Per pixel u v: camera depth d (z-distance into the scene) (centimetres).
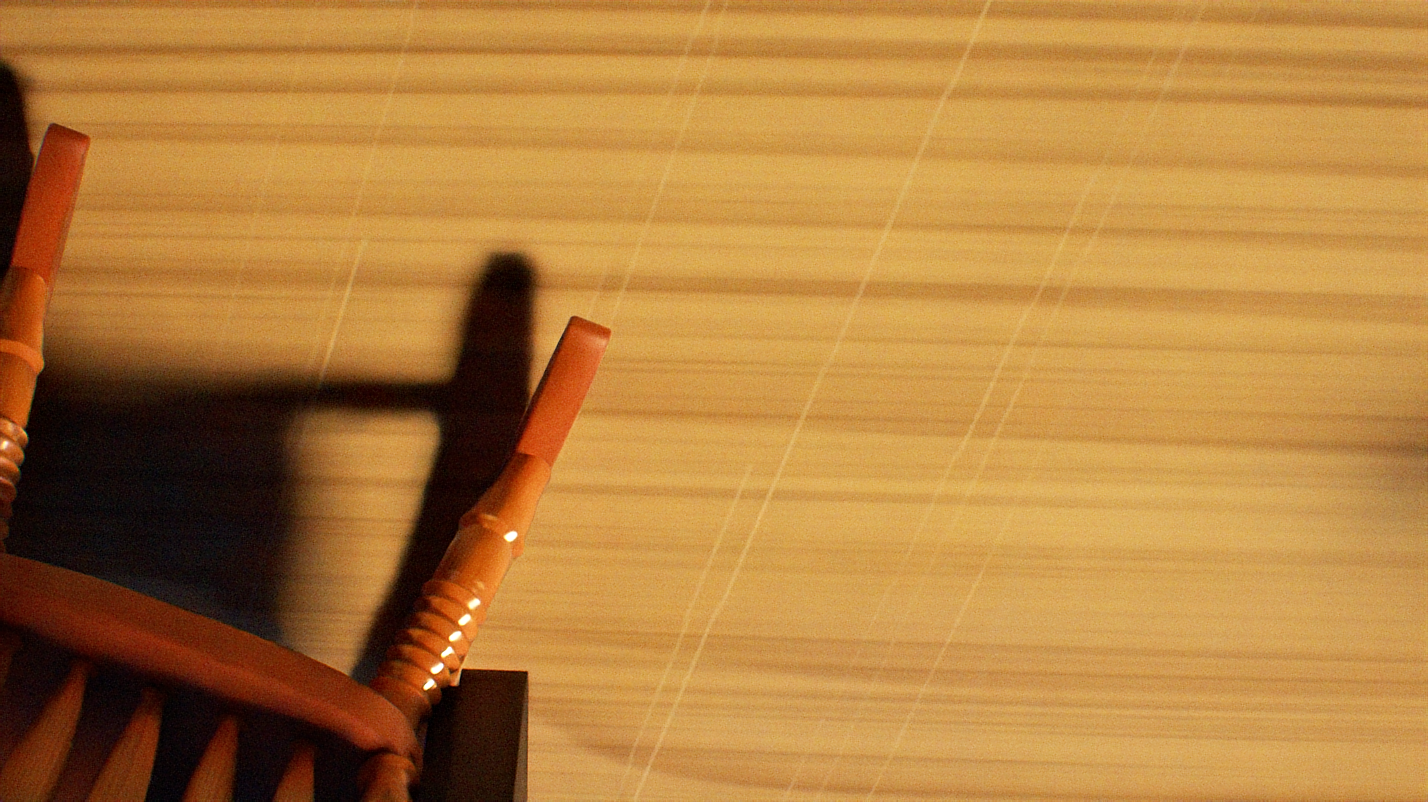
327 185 22.5
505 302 23.0
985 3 21.1
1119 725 24.8
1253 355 22.6
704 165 22.1
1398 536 23.5
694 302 22.8
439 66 21.8
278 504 24.3
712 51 21.6
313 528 24.4
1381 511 23.4
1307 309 22.3
